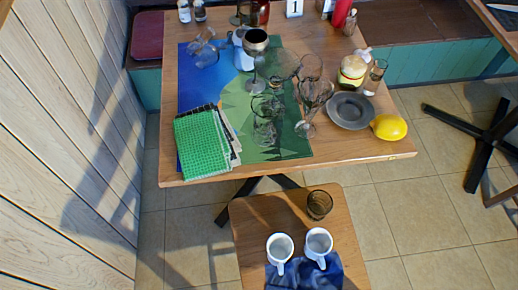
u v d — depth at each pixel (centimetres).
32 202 74.1
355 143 93.4
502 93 199.6
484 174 168.3
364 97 100.7
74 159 96.1
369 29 166.9
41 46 84.7
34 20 82.7
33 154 76.6
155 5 177.7
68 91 97.2
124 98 150.3
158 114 188.6
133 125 160.1
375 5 178.3
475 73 194.4
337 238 105.4
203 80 106.7
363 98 100.5
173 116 98.4
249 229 106.8
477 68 190.7
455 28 167.8
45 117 83.0
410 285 138.3
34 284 72.0
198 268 141.5
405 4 179.0
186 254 144.8
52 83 88.2
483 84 203.7
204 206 157.4
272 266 100.1
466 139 180.4
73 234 90.9
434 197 160.9
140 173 163.6
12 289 64.8
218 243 147.6
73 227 91.4
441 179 166.5
